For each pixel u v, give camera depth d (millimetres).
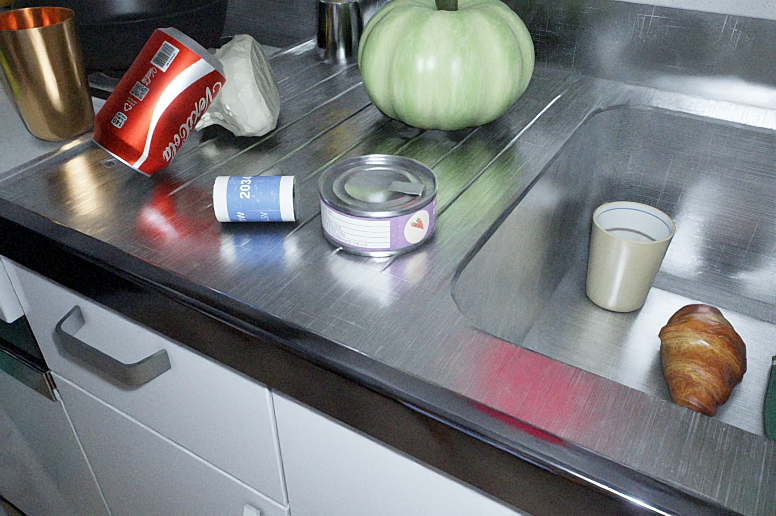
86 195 517
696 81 669
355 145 585
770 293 679
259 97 557
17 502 1031
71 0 840
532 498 318
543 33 727
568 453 304
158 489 646
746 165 633
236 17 952
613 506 290
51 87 599
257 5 920
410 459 384
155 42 499
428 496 394
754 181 636
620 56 696
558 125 618
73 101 619
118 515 767
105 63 714
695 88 673
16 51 573
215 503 584
